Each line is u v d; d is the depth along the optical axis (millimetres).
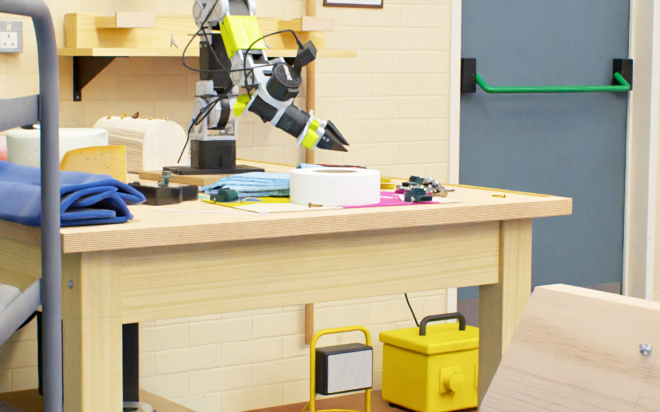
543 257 5385
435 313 4985
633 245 5589
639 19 5507
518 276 2694
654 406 1254
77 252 2198
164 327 4391
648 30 5473
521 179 5292
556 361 1364
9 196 2289
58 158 2003
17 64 4057
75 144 2699
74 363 2226
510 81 5222
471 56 5110
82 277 2194
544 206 2648
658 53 5479
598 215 5528
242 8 2912
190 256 2310
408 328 4712
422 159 4897
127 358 3715
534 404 1356
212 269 2335
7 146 2733
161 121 3140
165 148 3148
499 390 1398
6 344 4108
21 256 2402
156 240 2203
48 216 2002
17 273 2419
